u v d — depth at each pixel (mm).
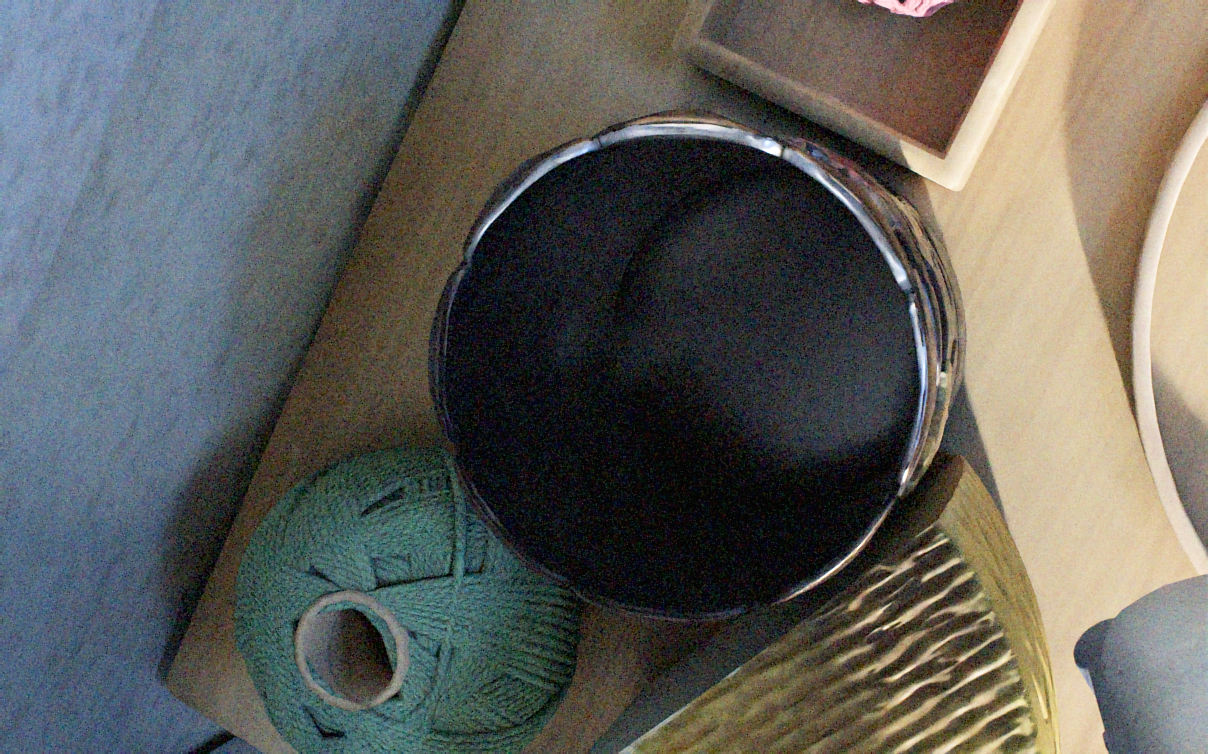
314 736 358
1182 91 360
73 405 336
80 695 410
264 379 422
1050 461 374
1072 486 373
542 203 297
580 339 369
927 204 377
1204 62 358
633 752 298
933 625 284
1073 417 372
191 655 437
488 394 308
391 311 414
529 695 360
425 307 412
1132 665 92
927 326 269
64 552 364
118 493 376
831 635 288
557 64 398
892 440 380
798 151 271
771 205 383
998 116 367
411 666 347
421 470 365
